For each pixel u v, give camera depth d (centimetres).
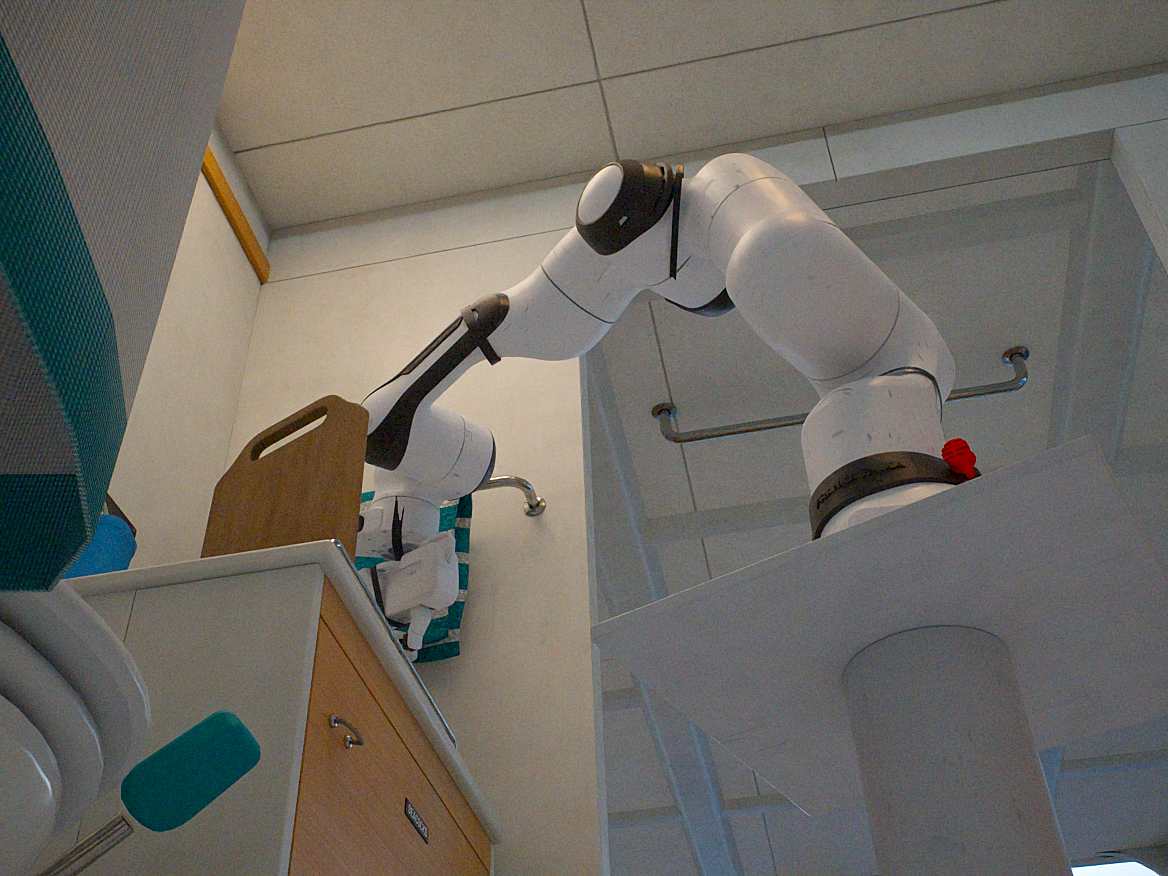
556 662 165.3
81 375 13.8
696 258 134.5
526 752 157.9
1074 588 81.6
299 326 219.1
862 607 82.7
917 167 212.8
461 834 133.0
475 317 146.6
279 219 236.8
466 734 161.3
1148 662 88.8
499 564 177.4
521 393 197.6
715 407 278.9
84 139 14.1
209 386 199.7
